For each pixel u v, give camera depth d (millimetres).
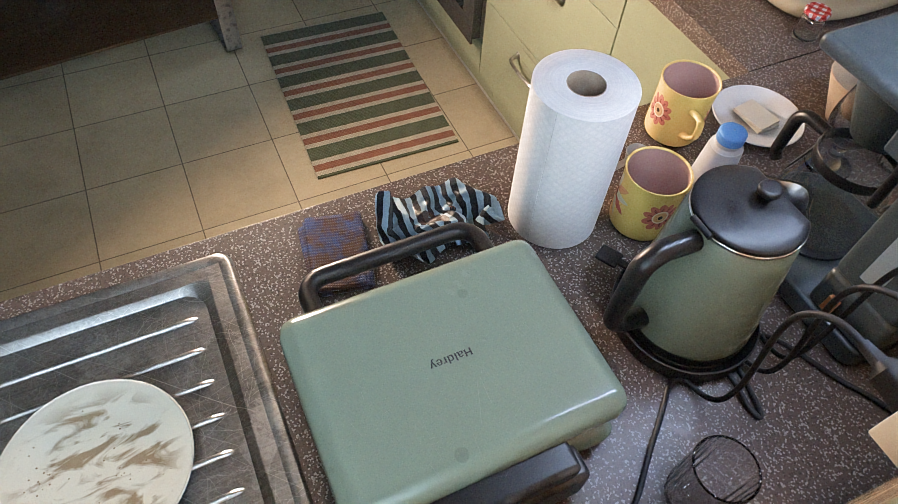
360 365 651
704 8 1242
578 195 807
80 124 2260
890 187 679
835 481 725
